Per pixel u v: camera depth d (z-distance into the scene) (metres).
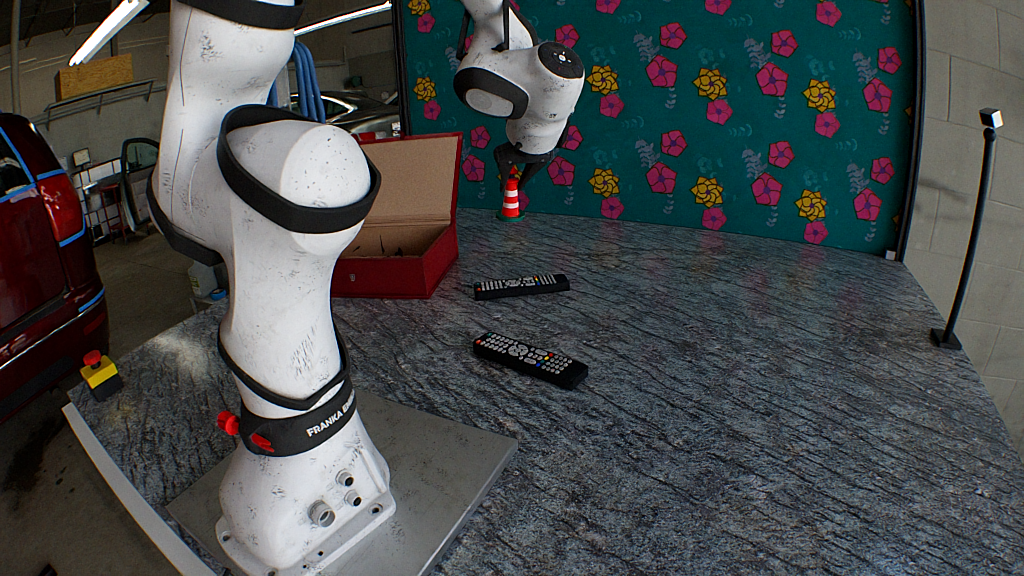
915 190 0.941
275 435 0.381
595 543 0.429
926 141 0.966
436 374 0.721
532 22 1.249
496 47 0.595
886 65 0.875
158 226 0.350
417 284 0.961
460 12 1.320
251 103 0.348
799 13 0.932
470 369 0.731
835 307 0.833
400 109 1.523
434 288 0.999
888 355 0.660
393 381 0.707
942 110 0.904
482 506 0.483
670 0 1.066
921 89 0.834
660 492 0.483
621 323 0.837
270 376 0.366
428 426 0.585
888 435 0.495
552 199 1.464
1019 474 0.348
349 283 0.984
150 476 0.486
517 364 0.711
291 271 0.319
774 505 0.439
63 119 5.321
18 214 1.203
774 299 0.883
